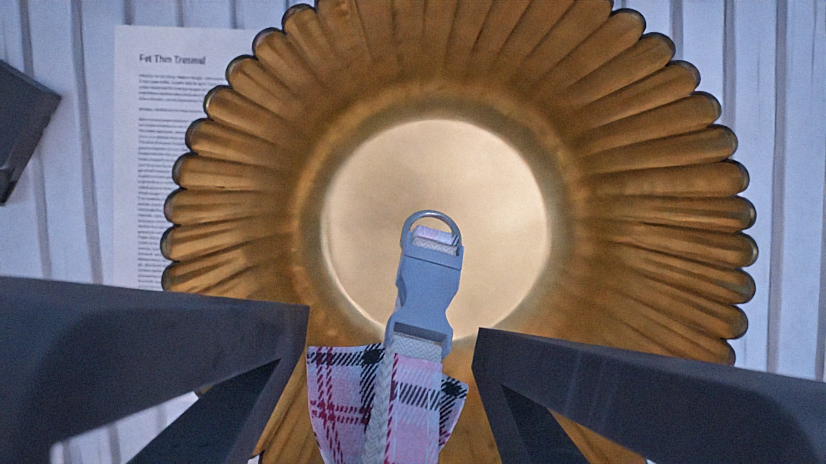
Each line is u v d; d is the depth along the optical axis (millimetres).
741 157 379
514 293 372
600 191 329
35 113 360
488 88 337
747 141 378
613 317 306
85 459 404
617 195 312
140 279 390
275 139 292
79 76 381
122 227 386
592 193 337
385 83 331
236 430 73
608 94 258
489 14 240
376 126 357
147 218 385
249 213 294
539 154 356
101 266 390
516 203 366
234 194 265
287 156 322
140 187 383
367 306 373
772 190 381
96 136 380
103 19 372
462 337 375
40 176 392
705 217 229
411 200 366
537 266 370
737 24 370
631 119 259
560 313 353
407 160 363
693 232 240
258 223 312
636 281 295
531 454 77
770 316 400
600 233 336
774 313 396
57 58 374
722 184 212
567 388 68
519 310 372
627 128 269
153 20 372
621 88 243
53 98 369
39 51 374
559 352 71
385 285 372
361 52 275
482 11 238
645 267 287
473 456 275
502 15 240
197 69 375
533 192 365
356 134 356
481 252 369
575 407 65
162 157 381
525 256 370
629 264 305
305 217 357
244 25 372
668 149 242
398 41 277
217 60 374
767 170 380
